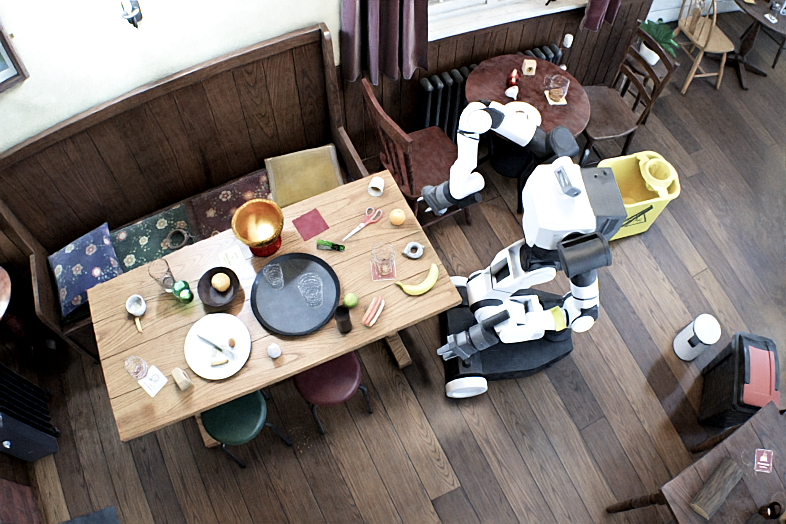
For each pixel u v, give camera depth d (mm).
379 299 2152
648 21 3018
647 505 2057
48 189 2215
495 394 2774
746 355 2357
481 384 2615
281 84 2448
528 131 1828
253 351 2074
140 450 2549
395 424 2689
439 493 2529
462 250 3164
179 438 2597
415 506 2496
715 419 2551
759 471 1859
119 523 2352
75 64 1842
